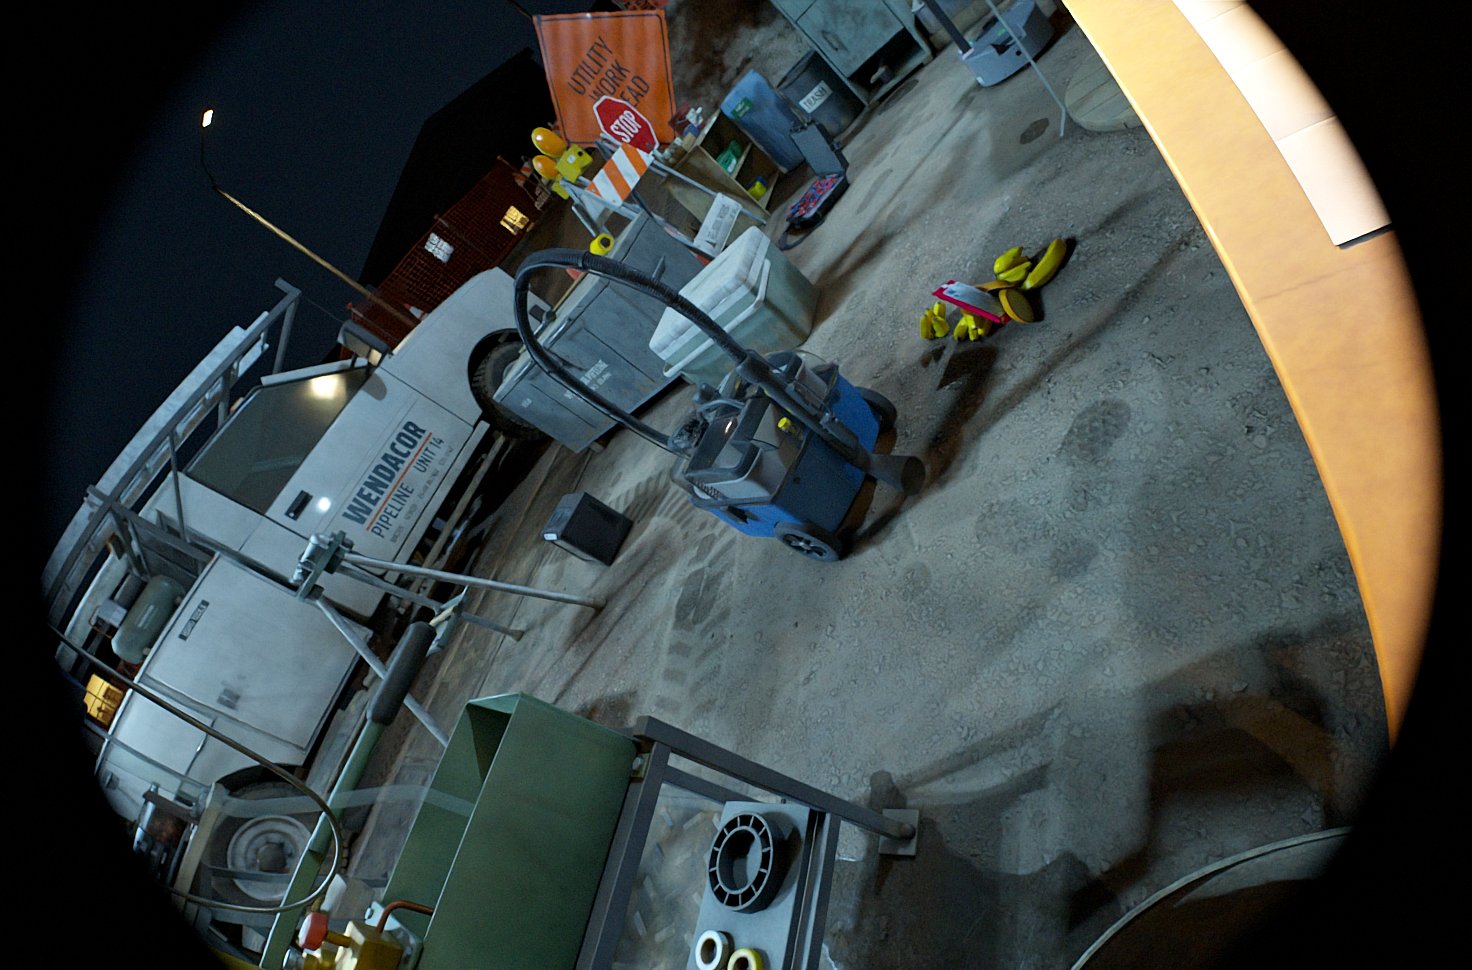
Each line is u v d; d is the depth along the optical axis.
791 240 3.139
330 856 2.987
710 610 1.741
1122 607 0.876
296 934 3.169
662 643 1.842
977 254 1.718
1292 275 0.143
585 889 0.614
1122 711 0.794
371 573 3.661
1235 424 0.880
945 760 0.959
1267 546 0.756
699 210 3.817
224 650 2.966
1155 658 0.799
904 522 1.341
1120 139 1.488
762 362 1.204
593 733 0.683
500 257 10.190
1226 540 0.805
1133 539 0.920
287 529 3.427
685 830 1.303
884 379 1.727
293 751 3.046
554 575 3.009
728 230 3.472
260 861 2.750
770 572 1.620
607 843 0.648
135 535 3.169
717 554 1.891
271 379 3.708
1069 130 1.702
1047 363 1.273
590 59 3.841
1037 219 1.584
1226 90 0.196
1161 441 0.970
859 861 0.965
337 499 3.642
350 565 3.580
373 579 2.295
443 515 6.463
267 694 3.039
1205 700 0.720
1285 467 0.786
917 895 0.860
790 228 3.275
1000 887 0.781
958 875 0.834
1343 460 0.113
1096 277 1.295
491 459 4.355
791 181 3.867
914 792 0.967
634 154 3.460
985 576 1.102
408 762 3.173
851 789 1.060
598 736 0.685
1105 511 0.985
